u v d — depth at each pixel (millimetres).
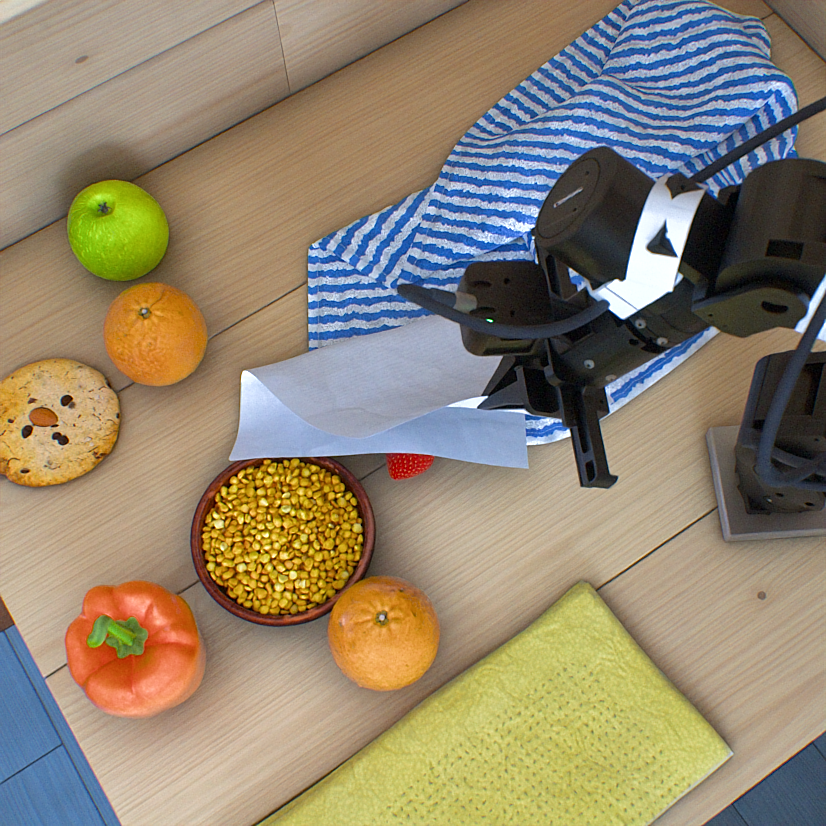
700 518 807
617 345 621
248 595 759
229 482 791
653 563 790
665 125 895
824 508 790
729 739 743
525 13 981
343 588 754
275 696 756
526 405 658
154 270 883
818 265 504
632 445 824
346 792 721
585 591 770
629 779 724
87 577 788
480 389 784
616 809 718
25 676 1650
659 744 731
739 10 981
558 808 718
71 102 813
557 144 877
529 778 725
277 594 757
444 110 941
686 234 546
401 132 933
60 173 863
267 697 755
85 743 744
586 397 658
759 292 526
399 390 776
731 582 784
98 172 887
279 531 770
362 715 750
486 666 751
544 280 608
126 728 748
